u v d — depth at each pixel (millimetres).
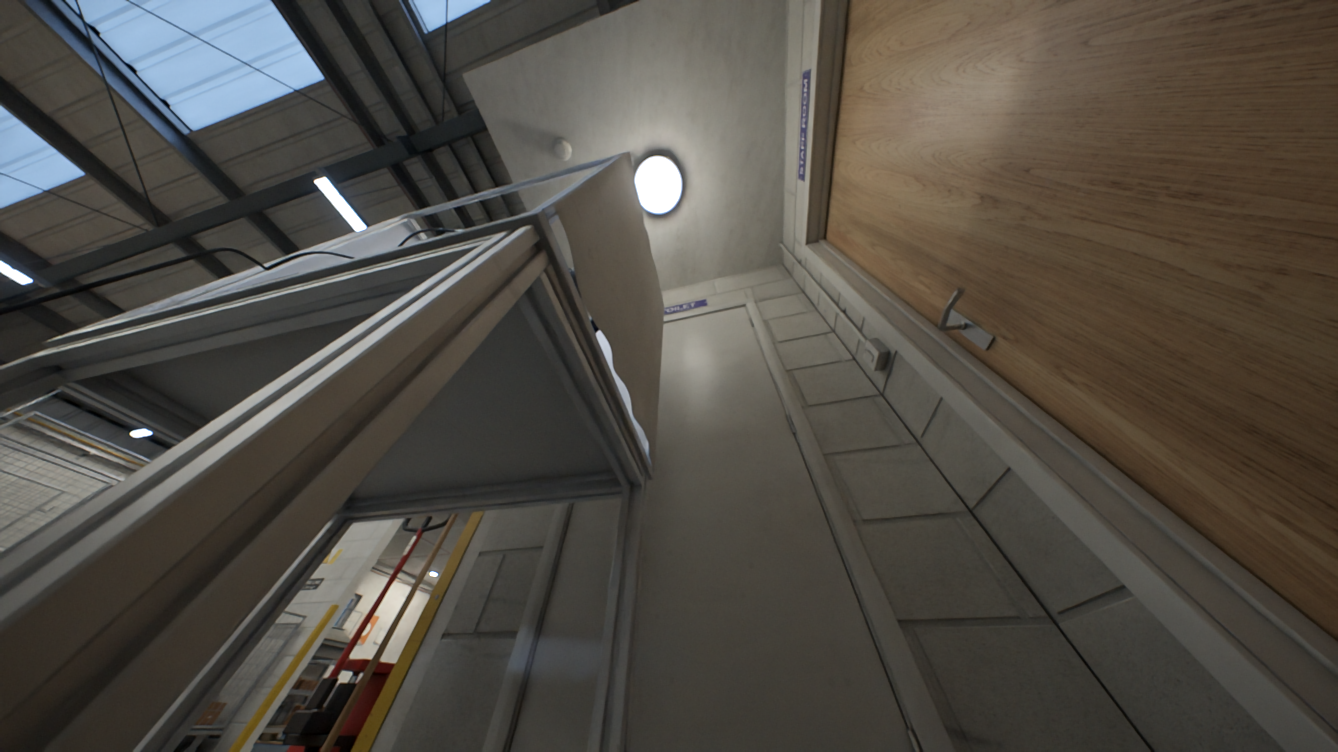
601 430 566
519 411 595
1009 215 644
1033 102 568
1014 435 630
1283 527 381
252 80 3276
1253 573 409
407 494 819
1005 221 654
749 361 1447
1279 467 377
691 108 1609
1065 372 589
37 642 80
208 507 109
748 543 862
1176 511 471
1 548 4120
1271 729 359
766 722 610
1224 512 425
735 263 2143
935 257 862
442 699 768
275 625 3236
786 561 807
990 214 684
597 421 553
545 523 1069
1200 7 378
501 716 705
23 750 81
